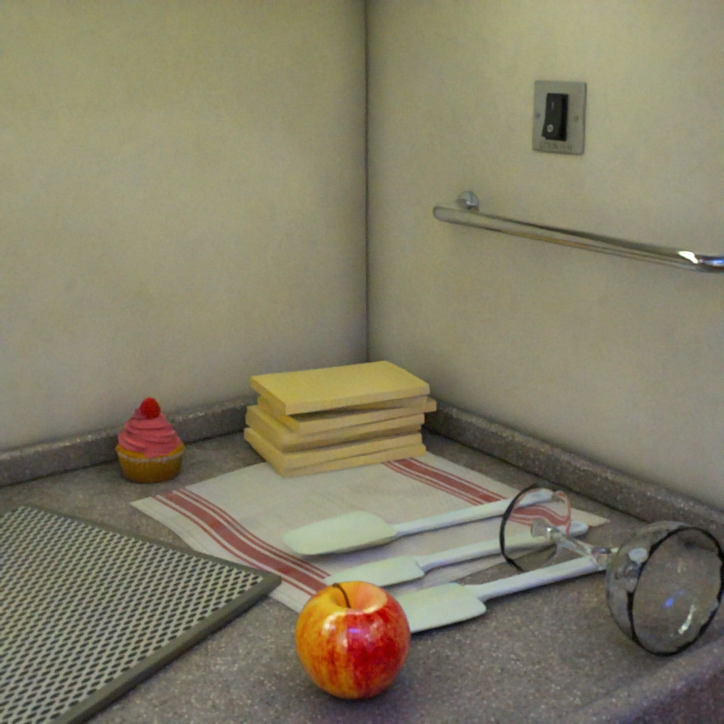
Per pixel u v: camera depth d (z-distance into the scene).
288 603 0.834
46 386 1.073
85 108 1.034
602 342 1.001
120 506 1.011
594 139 0.968
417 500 1.018
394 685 0.730
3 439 1.059
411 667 0.751
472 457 1.126
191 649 0.774
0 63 0.978
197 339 1.161
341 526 0.934
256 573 0.865
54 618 0.799
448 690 0.724
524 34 1.013
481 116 1.078
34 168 1.018
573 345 1.031
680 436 0.946
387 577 0.852
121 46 1.041
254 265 1.182
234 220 1.156
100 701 0.700
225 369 1.190
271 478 1.072
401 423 1.111
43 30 0.994
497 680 0.735
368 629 0.686
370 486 1.052
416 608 0.806
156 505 1.010
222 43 1.102
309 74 1.170
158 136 1.084
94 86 1.034
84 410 1.103
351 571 0.859
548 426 1.076
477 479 1.066
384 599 0.706
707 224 0.887
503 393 1.121
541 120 1.011
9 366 1.046
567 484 1.042
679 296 0.922
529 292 1.066
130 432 1.064
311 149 1.192
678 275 0.919
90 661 0.743
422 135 1.155
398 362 1.256
